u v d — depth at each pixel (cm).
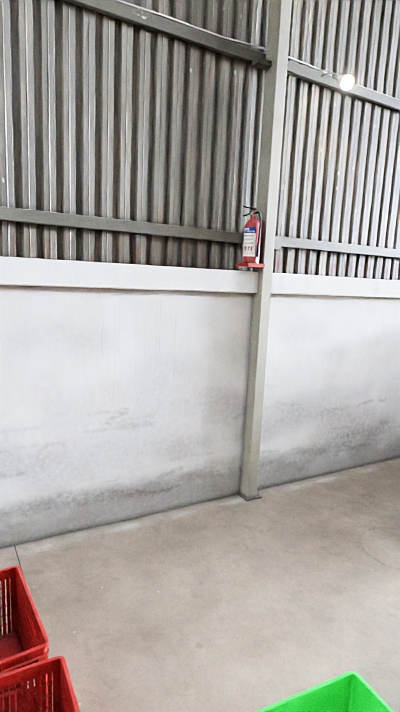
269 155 355.1
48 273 293.9
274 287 384.9
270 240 367.3
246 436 400.3
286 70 347.3
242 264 364.1
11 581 234.6
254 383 386.4
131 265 320.2
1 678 170.5
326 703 184.9
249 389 393.1
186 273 342.2
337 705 188.2
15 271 284.1
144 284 327.4
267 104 354.2
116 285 317.4
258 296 375.8
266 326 380.4
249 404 394.1
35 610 204.8
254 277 373.1
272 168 356.4
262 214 366.1
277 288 386.6
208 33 329.1
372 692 180.6
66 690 171.2
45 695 180.2
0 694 180.0
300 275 396.4
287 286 391.5
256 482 405.1
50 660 178.8
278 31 339.3
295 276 393.9
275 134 352.3
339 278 419.7
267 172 358.2
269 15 347.1
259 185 367.6
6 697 172.8
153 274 329.4
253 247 360.0
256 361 382.5
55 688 181.7
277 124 351.7
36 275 290.5
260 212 368.2
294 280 394.1
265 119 357.1
